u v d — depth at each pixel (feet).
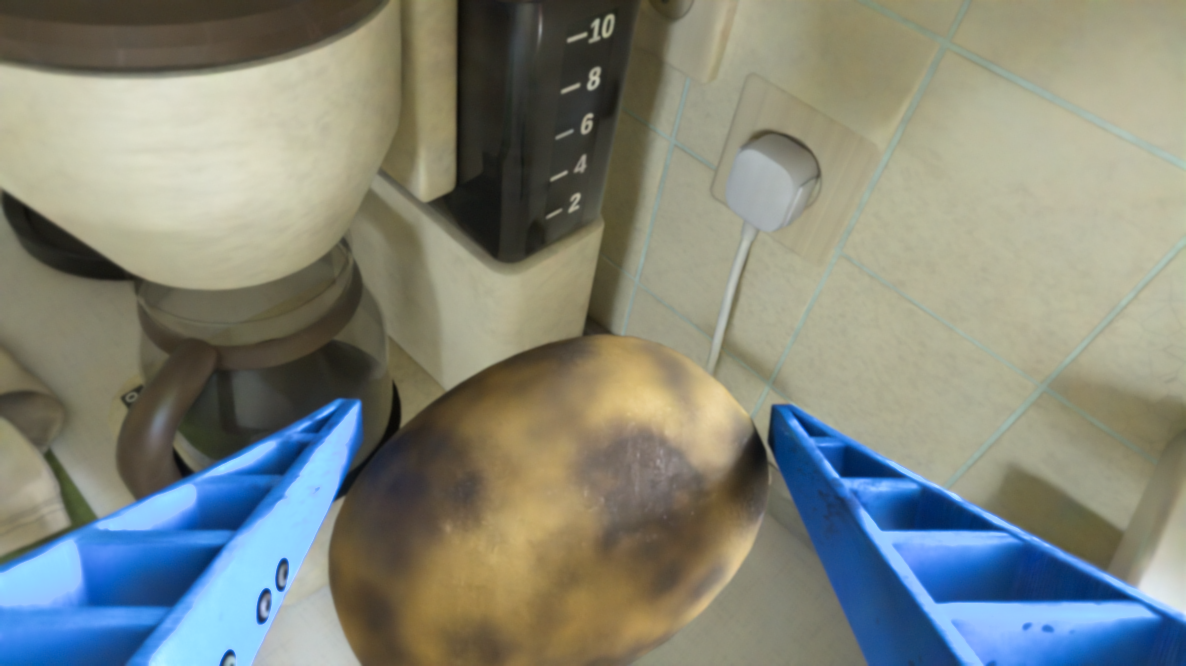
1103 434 1.069
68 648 0.244
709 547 0.399
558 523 0.370
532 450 0.381
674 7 1.207
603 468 0.379
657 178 1.435
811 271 1.288
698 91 1.267
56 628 0.242
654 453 0.388
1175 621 0.261
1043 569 0.303
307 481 0.354
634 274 1.623
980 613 0.262
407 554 0.374
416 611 0.371
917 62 0.997
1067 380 1.067
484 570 0.366
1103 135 0.890
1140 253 0.923
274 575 0.316
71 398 1.551
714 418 0.413
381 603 0.380
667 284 1.563
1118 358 1.003
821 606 1.517
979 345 1.140
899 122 1.055
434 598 0.369
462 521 0.371
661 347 0.446
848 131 1.111
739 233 1.358
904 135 1.058
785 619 1.487
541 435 0.384
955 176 1.036
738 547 0.417
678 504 0.387
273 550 0.315
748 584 1.523
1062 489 1.156
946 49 0.967
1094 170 0.914
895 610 0.280
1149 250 0.915
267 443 0.378
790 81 1.139
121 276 1.751
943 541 0.308
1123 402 1.027
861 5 1.013
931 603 0.265
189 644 0.246
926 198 1.080
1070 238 0.971
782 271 1.332
